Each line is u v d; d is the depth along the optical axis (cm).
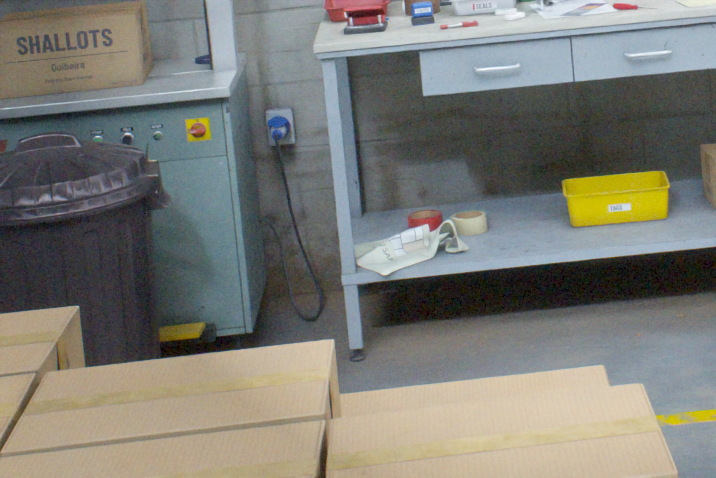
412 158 604.1
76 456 234.9
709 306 561.6
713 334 537.2
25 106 526.4
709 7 533.1
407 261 539.7
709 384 498.9
